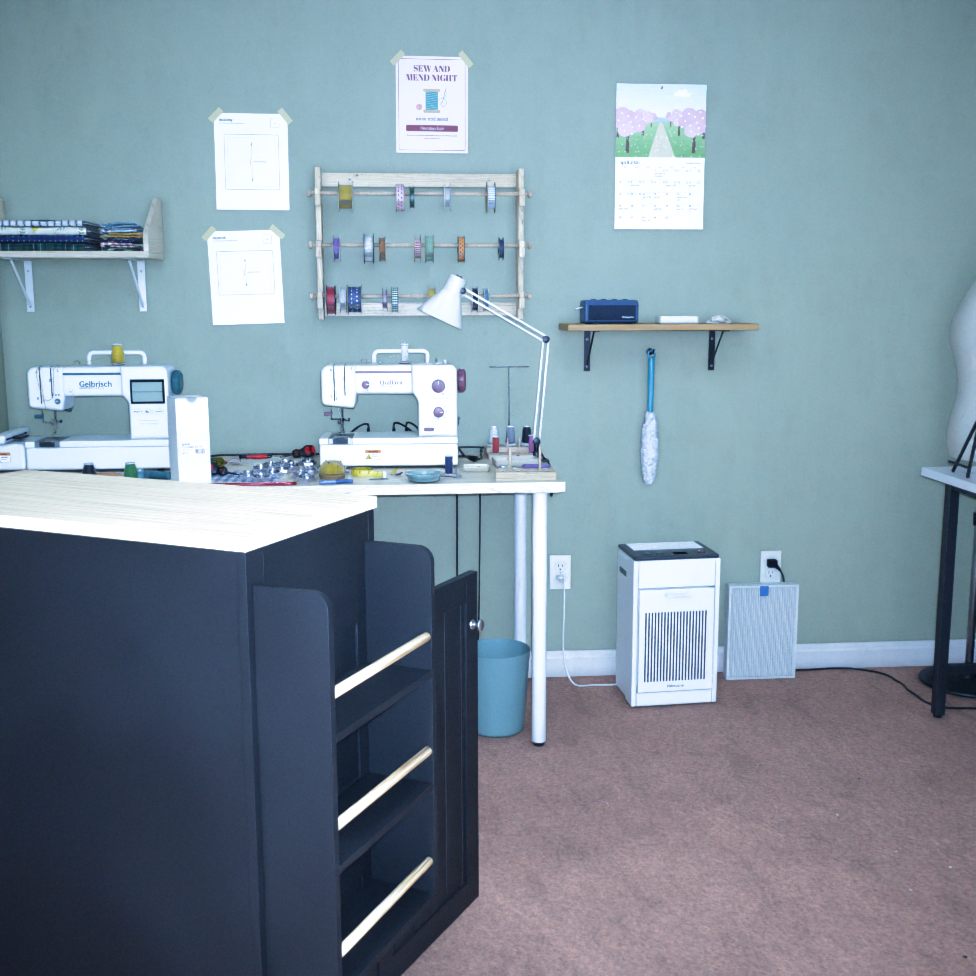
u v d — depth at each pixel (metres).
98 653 1.537
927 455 3.654
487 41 3.328
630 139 3.406
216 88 3.286
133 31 3.241
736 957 2.092
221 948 1.529
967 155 3.505
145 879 1.566
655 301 3.497
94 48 3.240
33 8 3.209
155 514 1.556
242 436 3.458
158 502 1.649
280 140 3.324
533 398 3.515
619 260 3.467
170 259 3.354
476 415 3.508
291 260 3.384
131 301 3.364
